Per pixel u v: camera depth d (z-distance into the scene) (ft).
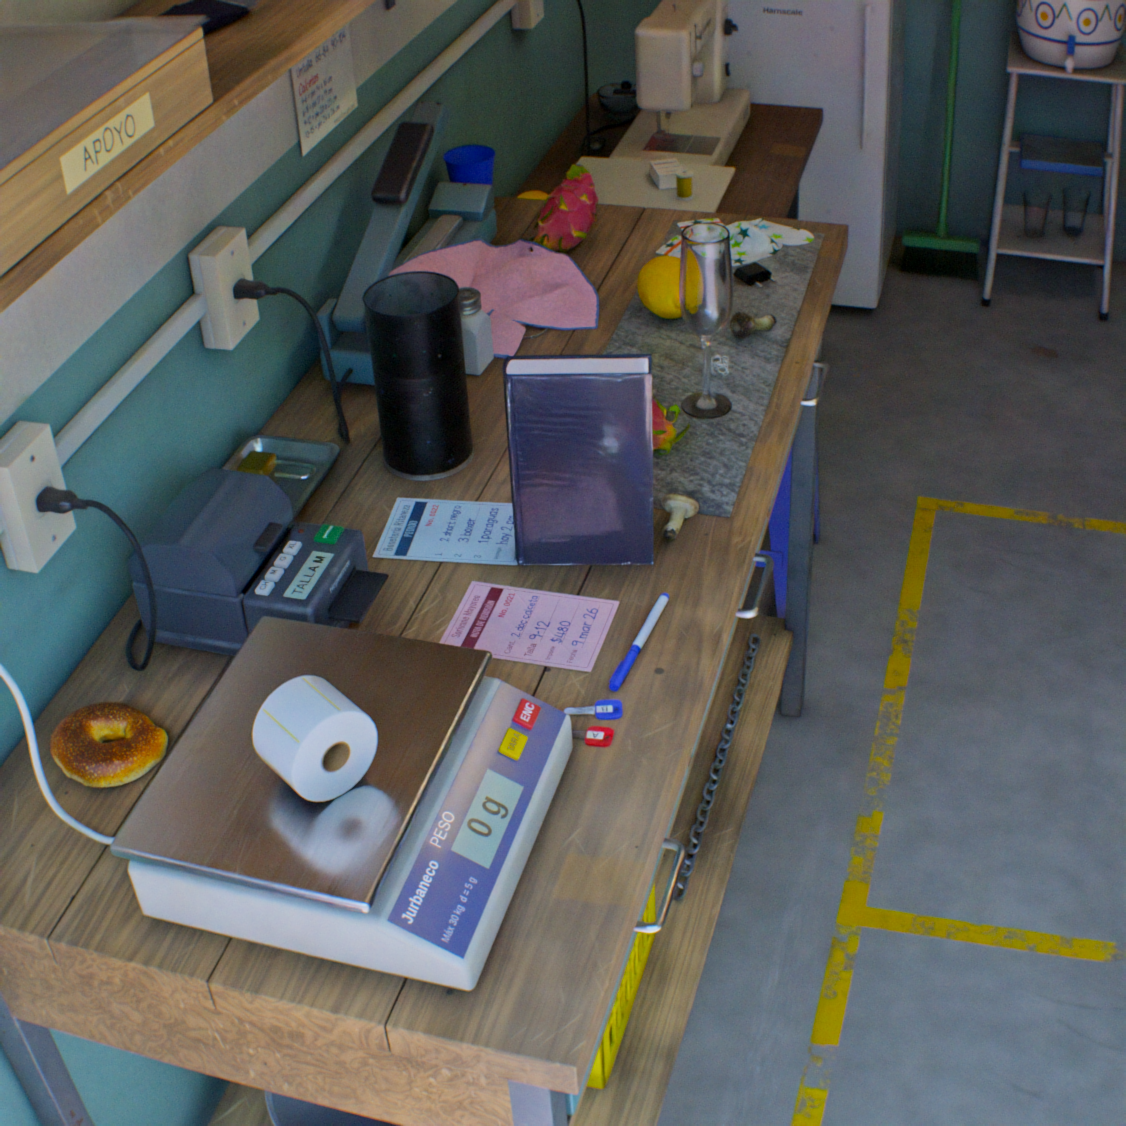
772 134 9.082
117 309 4.861
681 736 4.457
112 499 4.991
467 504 5.440
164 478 5.308
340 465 5.693
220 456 5.690
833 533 10.088
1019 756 8.350
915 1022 6.996
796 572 8.144
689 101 8.179
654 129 8.645
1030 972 7.168
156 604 4.779
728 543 5.182
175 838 3.786
